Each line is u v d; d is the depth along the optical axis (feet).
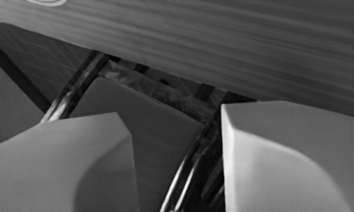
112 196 0.331
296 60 1.446
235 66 1.651
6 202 0.270
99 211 0.313
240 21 1.457
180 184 4.061
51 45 11.806
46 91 14.736
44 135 0.383
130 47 1.972
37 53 12.755
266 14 1.369
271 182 0.329
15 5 2.307
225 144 0.424
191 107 4.310
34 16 2.277
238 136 0.352
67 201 0.266
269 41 1.451
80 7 1.956
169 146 4.212
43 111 15.297
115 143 0.341
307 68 1.444
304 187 0.298
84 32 2.106
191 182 4.018
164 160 4.192
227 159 0.411
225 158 0.436
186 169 4.078
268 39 1.446
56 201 0.267
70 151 0.335
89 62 4.742
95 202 0.307
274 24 1.382
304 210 0.302
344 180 0.266
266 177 0.332
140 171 4.232
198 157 4.081
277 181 0.323
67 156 0.325
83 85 4.657
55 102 4.664
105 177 0.321
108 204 0.326
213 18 1.521
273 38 1.430
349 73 1.356
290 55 1.444
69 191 0.276
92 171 0.303
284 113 0.388
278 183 0.323
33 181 0.291
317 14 1.258
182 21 1.628
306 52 1.393
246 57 1.577
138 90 4.516
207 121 4.163
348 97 1.436
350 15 1.196
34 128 0.408
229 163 0.391
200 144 4.120
